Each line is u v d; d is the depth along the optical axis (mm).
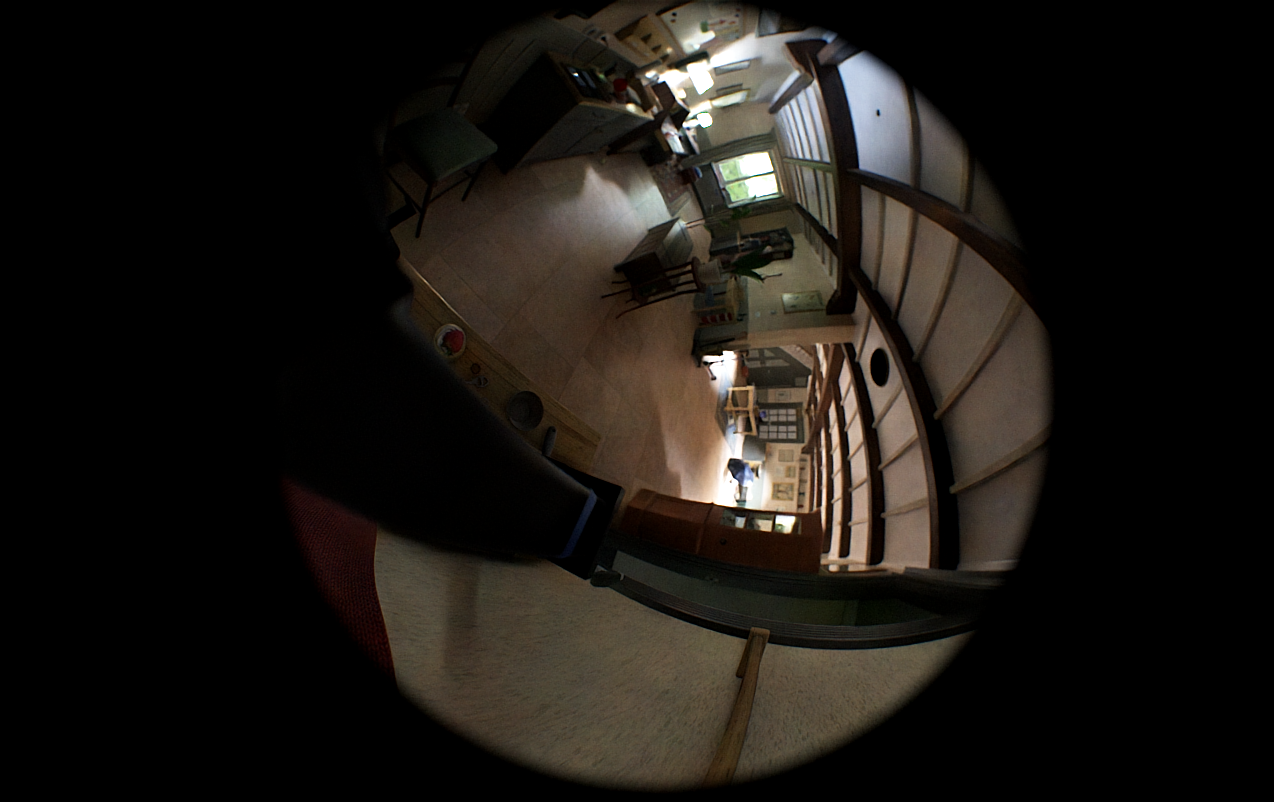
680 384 3327
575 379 1646
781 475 7298
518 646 160
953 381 736
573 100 534
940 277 695
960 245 407
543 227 1296
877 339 1964
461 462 51
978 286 381
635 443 2299
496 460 65
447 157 353
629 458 2199
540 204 1233
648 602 470
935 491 719
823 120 913
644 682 164
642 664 209
